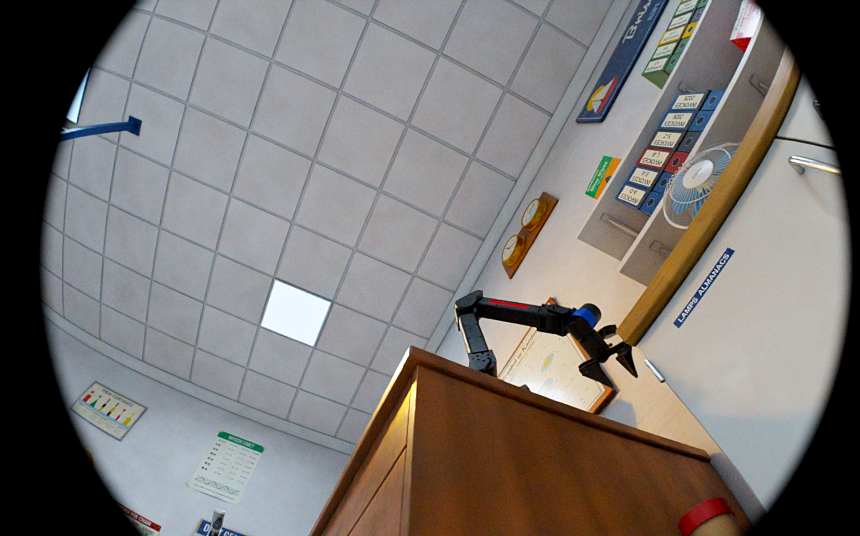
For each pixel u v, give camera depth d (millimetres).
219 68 2537
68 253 3026
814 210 376
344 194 2948
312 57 2551
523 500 442
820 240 357
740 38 924
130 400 3146
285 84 2613
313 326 3399
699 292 513
